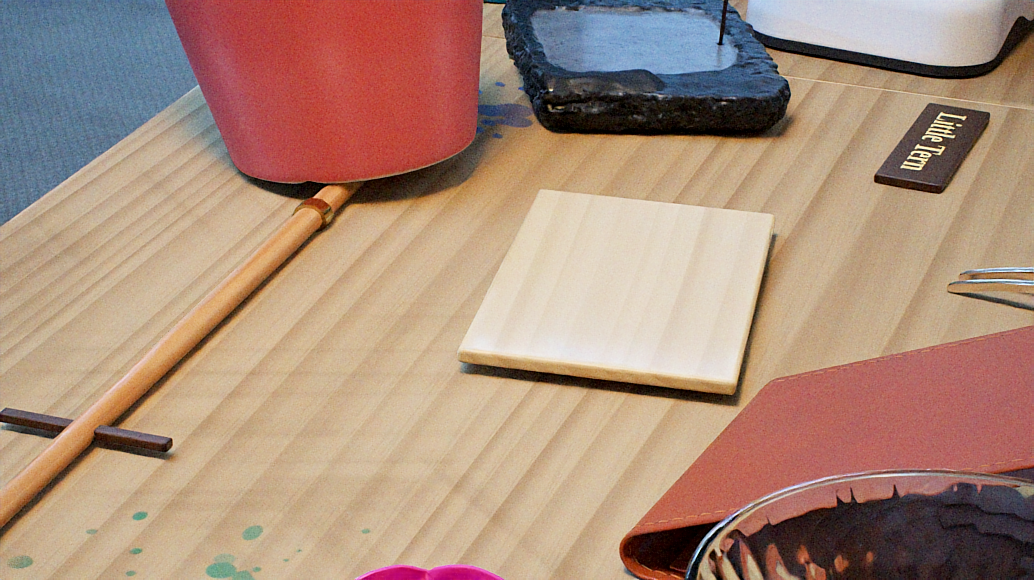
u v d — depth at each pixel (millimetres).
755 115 745
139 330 598
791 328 618
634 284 620
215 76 669
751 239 653
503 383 579
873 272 656
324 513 514
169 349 573
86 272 630
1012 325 626
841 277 651
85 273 629
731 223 664
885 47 822
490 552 502
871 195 712
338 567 493
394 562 496
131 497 517
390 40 652
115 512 511
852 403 518
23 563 488
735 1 898
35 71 3203
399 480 530
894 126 772
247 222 668
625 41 795
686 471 517
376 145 670
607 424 561
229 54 658
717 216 668
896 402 507
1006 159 747
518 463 540
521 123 756
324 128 664
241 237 658
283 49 649
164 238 655
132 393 553
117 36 3364
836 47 830
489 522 514
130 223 664
